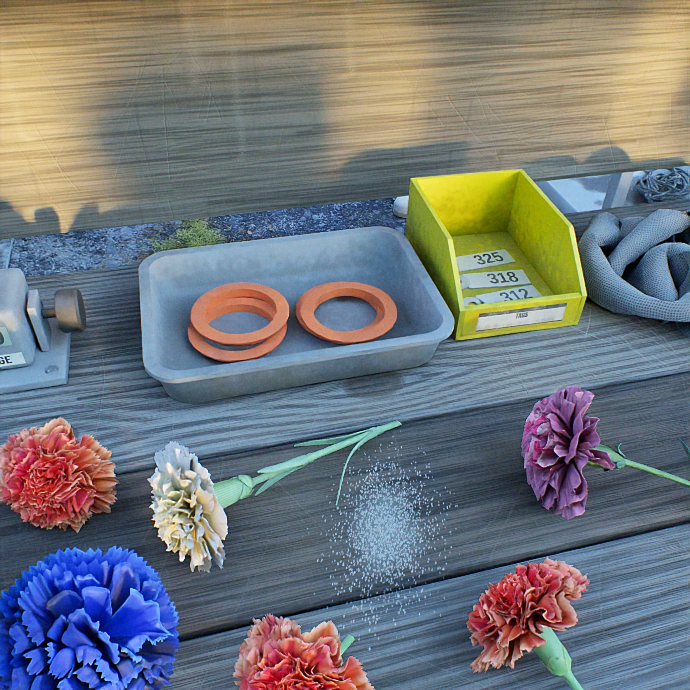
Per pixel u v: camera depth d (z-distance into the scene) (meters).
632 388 0.520
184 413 0.488
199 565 0.372
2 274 0.505
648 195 1.981
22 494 0.391
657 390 0.519
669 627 0.377
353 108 0.651
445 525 0.423
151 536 0.411
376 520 0.423
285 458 0.459
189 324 0.557
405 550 0.409
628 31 0.672
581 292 0.556
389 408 0.497
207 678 0.350
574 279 0.564
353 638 0.363
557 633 0.372
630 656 0.364
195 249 0.576
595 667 0.359
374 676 0.353
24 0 0.526
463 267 0.627
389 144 0.685
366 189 0.712
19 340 0.489
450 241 0.543
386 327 0.536
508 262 0.635
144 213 0.666
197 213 0.681
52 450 0.398
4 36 0.538
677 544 0.417
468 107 0.681
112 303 0.581
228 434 0.474
